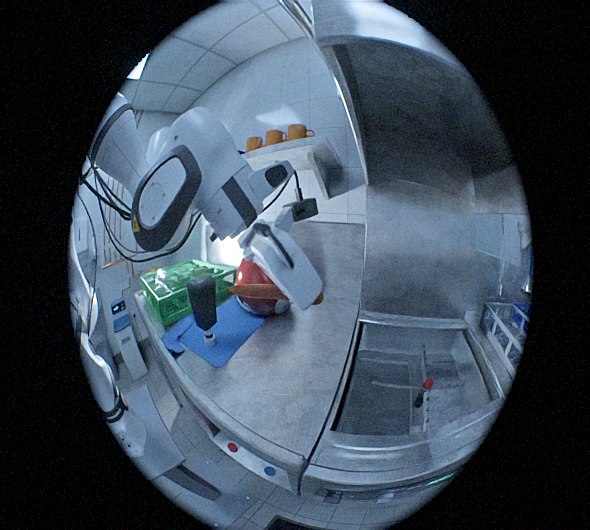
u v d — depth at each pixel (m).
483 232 0.426
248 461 0.510
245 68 0.837
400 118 0.467
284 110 0.812
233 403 0.289
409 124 0.455
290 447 0.208
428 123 0.400
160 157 0.119
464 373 0.312
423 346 0.534
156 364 1.121
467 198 0.385
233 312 0.676
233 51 0.605
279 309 0.637
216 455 0.570
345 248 0.810
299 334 0.568
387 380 0.519
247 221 0.199
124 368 0.692
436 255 0.534
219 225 0.193
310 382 0.373
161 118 0.967
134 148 0.110
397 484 0.081
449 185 0.431
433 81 0.226
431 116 0.375
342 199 0.793
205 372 0.354
